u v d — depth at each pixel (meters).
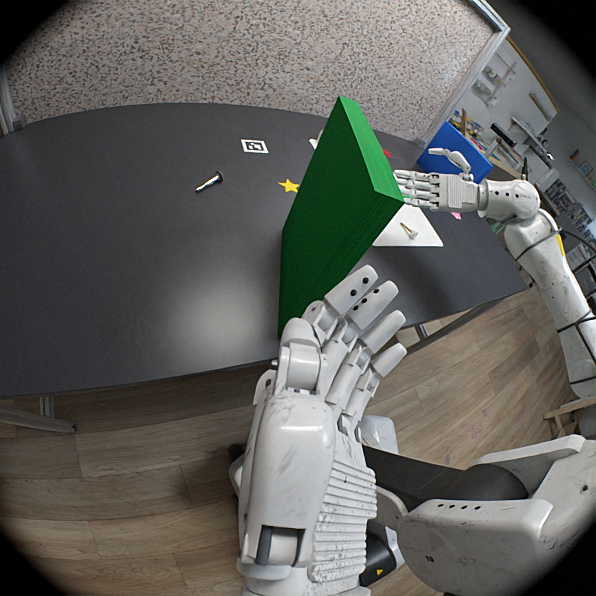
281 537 0.051
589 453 0.147
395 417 1.222
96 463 0.739
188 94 0.648
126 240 0.385
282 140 0.675
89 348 0.291
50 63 0.344
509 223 0.403
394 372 1.350
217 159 0.551
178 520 0.739
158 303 0.355
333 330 0.150
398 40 0.602
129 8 0.330
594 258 2.718
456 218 0.785
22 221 0.328
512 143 0.666
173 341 0.337
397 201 0.173
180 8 0.390
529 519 0.125
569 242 1.828
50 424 0.600
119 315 0.327
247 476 0.088
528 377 1.725
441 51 0.637
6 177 0.351
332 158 0.266
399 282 0.525
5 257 0.289
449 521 0.205
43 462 0.640
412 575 0.789
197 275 0.396
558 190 3.079
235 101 0.726
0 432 0.597
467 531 0.177
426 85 0.787
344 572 0.069
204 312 0.371
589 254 2.659
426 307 0.516
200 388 1.034
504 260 0.785
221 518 0.794
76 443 0.743
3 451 0.566
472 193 0.420
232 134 0.625
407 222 0.647
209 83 0.639
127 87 0.543
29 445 0.643
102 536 0.591
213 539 0.738
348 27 0.551
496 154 1.525
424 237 0.640
